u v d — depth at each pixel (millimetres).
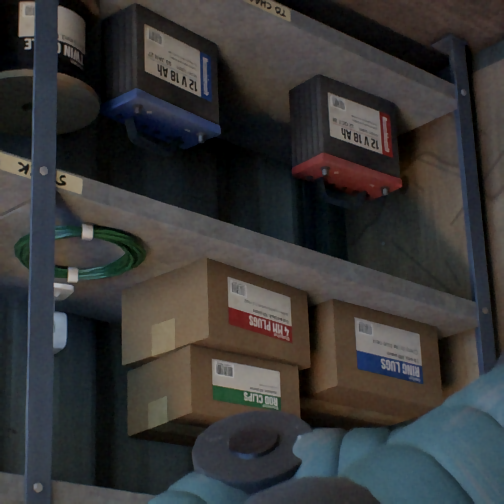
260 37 2319
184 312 2095
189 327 2080
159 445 2406
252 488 162
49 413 1742
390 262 2674
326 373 2246
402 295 2282
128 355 2155
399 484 126
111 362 2399
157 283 2150
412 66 2484
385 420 2424
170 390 2085
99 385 2336
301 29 2303
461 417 131
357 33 2571
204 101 2266
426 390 2355
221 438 170
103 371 2360
